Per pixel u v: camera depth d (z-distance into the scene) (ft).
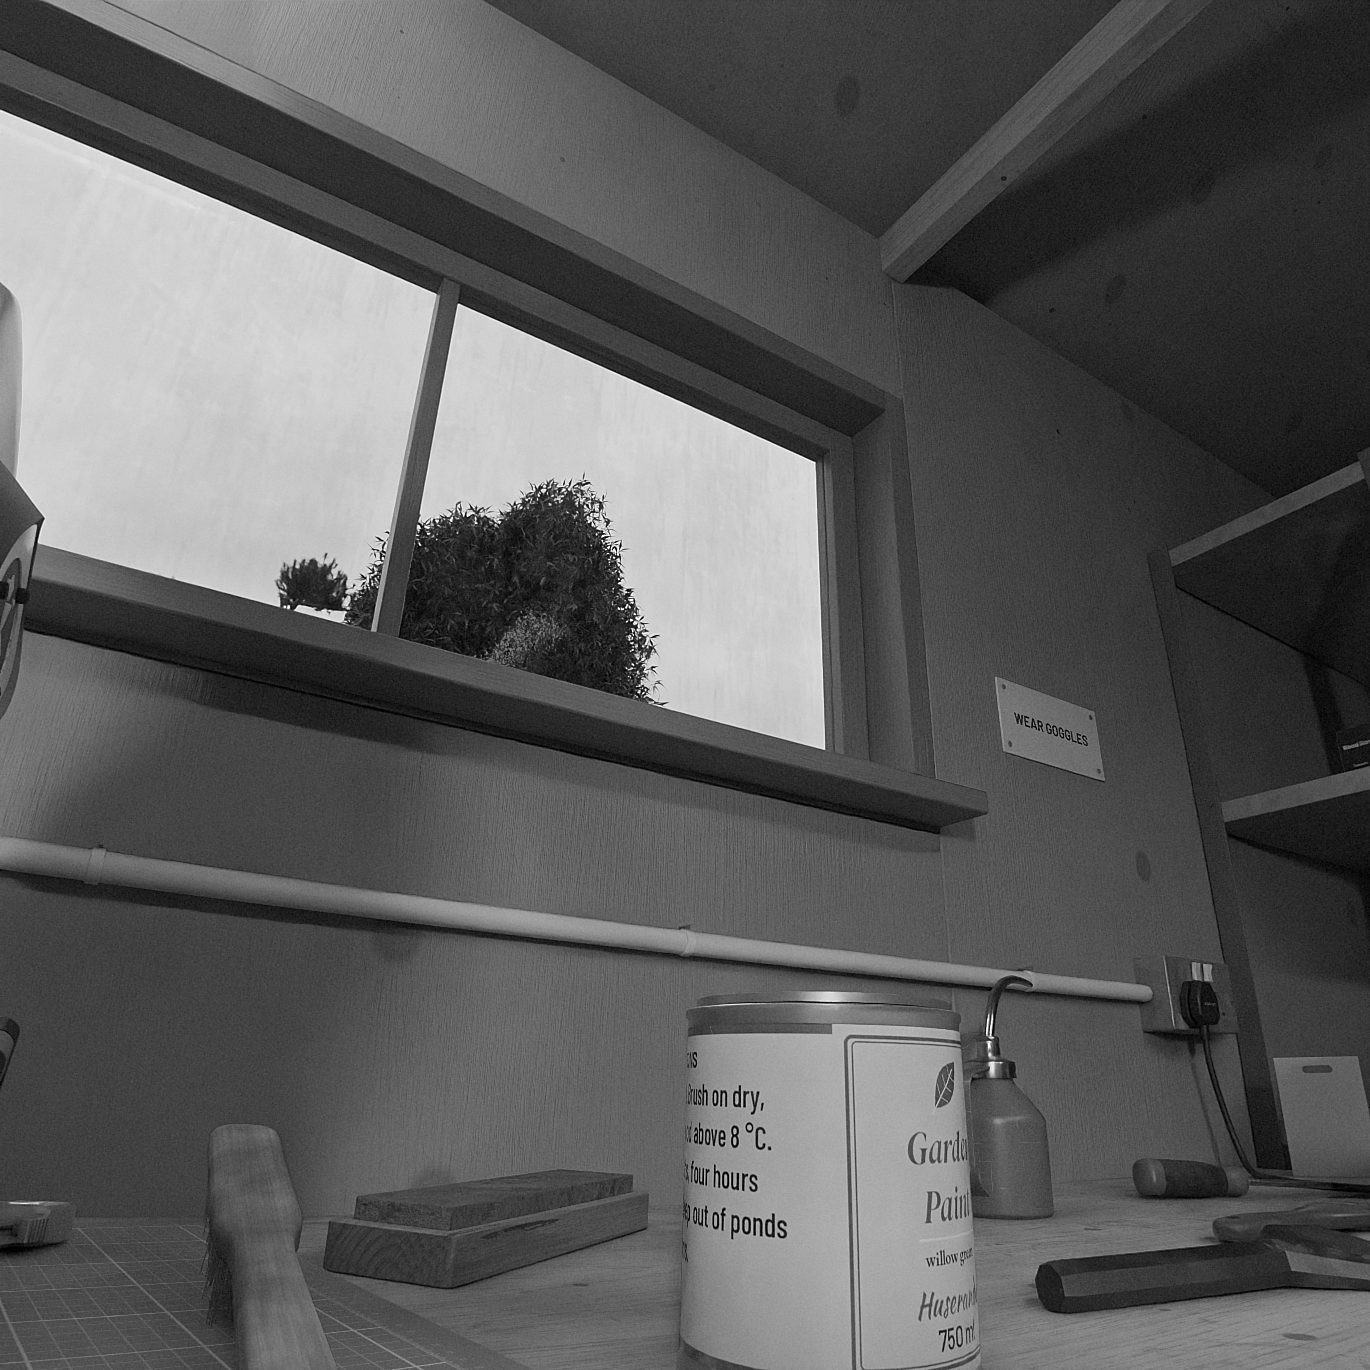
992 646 3.819
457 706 2.347
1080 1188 2.833
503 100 3.311
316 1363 0.707
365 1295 1.176
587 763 2.599
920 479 3.931
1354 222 4.843
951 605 3.757
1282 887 4.512
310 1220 1.806
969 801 3.075
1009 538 4.161
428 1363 0.907
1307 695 5.423
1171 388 5.600
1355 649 5.492
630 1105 2.338
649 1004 2.460
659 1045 2.436
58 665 1.960
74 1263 1.236
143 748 2.001
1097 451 4.931
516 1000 2.270
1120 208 4.640
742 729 2.645
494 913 2.243
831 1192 0.887
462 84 3.224
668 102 3.995
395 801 2.270
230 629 1.974
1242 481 5.958
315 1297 1.149
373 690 2.266
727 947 2.567
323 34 2.950
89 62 2.602
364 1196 1.409
